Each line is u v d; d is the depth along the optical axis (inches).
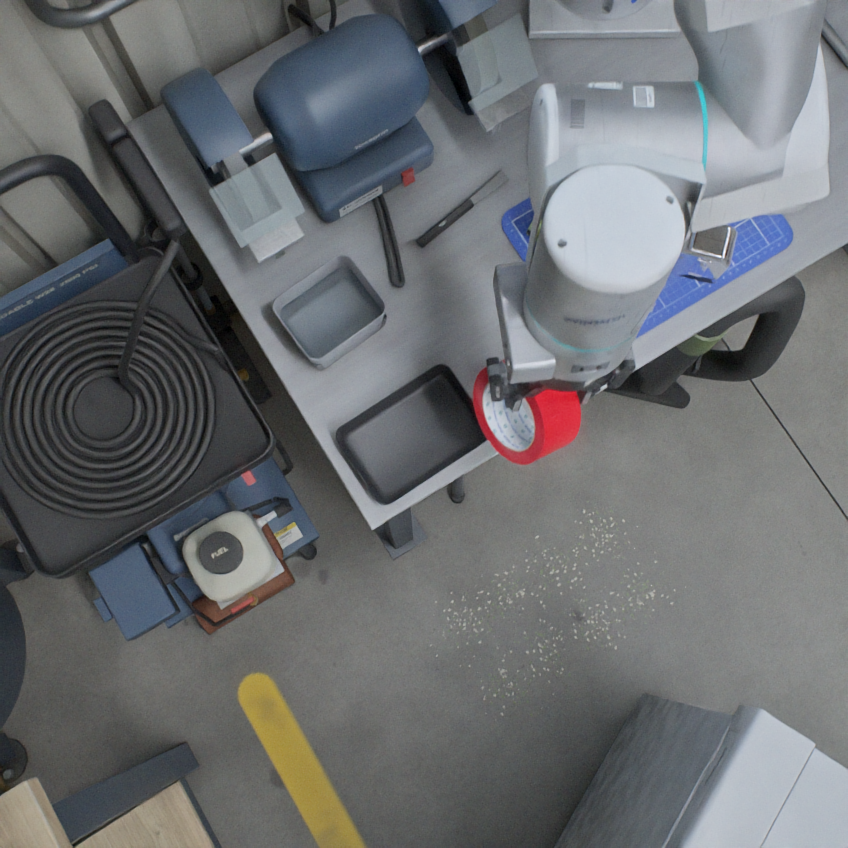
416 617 84.50
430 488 52.64
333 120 48.39
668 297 54.32
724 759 50.73
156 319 63.09
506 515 85.97
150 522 59.95
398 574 85.09
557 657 84.02
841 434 87.30
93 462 61.51
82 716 83.07
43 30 47.14
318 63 48.18
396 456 52.85
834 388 87.97
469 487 86.36
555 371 36.70
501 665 83.88
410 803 82.05
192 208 55.14
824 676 83.91
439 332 54.05
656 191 31.04
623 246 30.44
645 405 87.64
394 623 84.41
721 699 83.55
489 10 57.17
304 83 47.94
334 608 84.59
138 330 53.43
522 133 55.97
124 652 83.93
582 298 31.29
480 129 56.00
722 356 82.71
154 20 50.49
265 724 83.01
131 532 59.84
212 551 64.18
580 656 84.04
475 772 82.47
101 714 83.10
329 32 49.31
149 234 65.27
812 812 49.18
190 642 84.08
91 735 82.83
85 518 60.99
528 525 85.84
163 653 83.92
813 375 88.15
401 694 83.45
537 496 86.26
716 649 84.21
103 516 60.93
